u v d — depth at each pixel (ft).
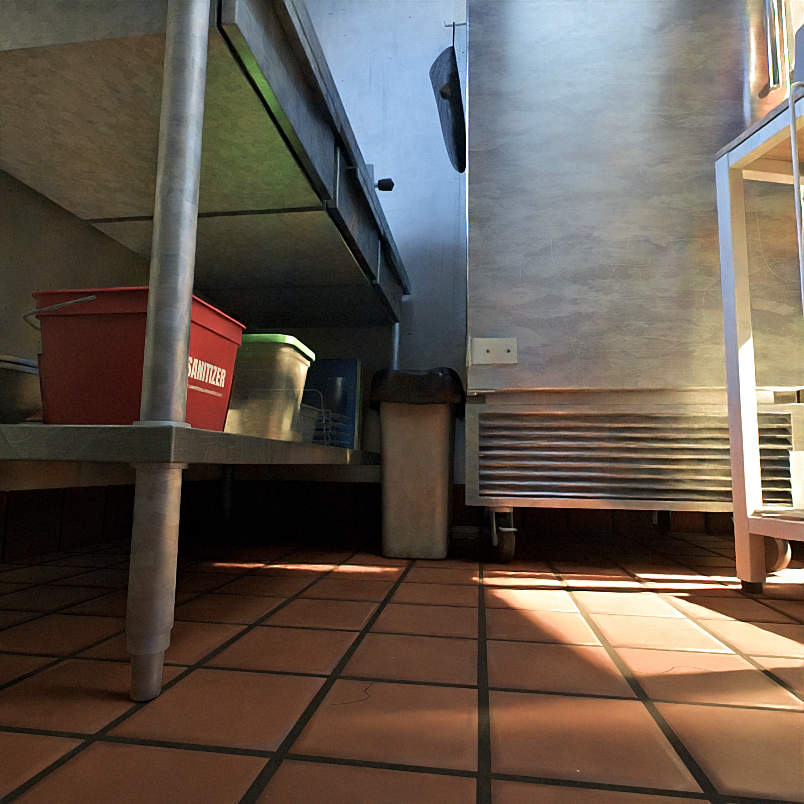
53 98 2.436
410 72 7.131
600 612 2.657
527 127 4.046
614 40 4.024
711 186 3.803
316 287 5.001
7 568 3.508
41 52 2.161
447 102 4.510
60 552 4.143
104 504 4.682
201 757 1.300
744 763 1.307
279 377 5.781
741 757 1.334
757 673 1.888
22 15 2.158
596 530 6.118
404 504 4.089
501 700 1.641
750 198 3.756
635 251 3.829
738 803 1.158
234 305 5.606
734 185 3.356
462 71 7.026
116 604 2.667
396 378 4.123
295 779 1.213
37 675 1.777
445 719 1.511
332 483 6.634
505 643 2.166
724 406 3.707
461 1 7.139
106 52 2.156
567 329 3.837
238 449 2.038
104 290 2.025
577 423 3.842
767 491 3.670
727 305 3.328
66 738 1.378
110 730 1.423
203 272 4.643
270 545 4.653
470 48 4.183
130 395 2.027
